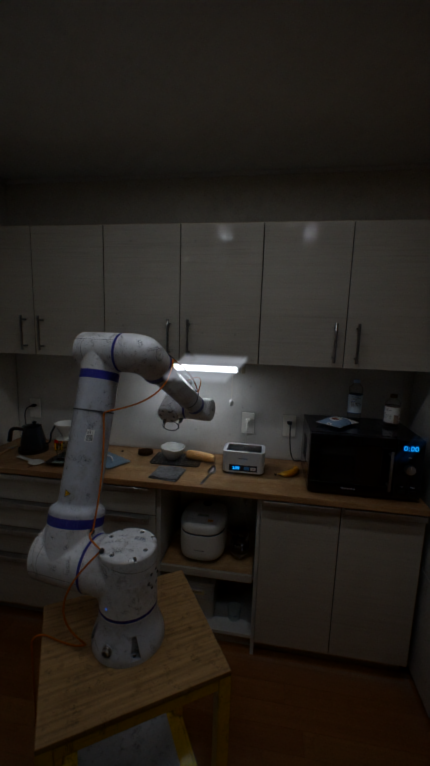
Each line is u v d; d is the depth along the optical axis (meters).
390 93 1.169
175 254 1.566
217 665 0.897
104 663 0.887
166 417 1.561
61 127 1.430
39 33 0.973
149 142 1.523
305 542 1.567
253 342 1.570
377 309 1.468
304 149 1.541
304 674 1.626
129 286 1.621
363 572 1.545
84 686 0.835
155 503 1.657
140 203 1.872
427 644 1.465
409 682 1.604
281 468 1.822
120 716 0.774
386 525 1.498
